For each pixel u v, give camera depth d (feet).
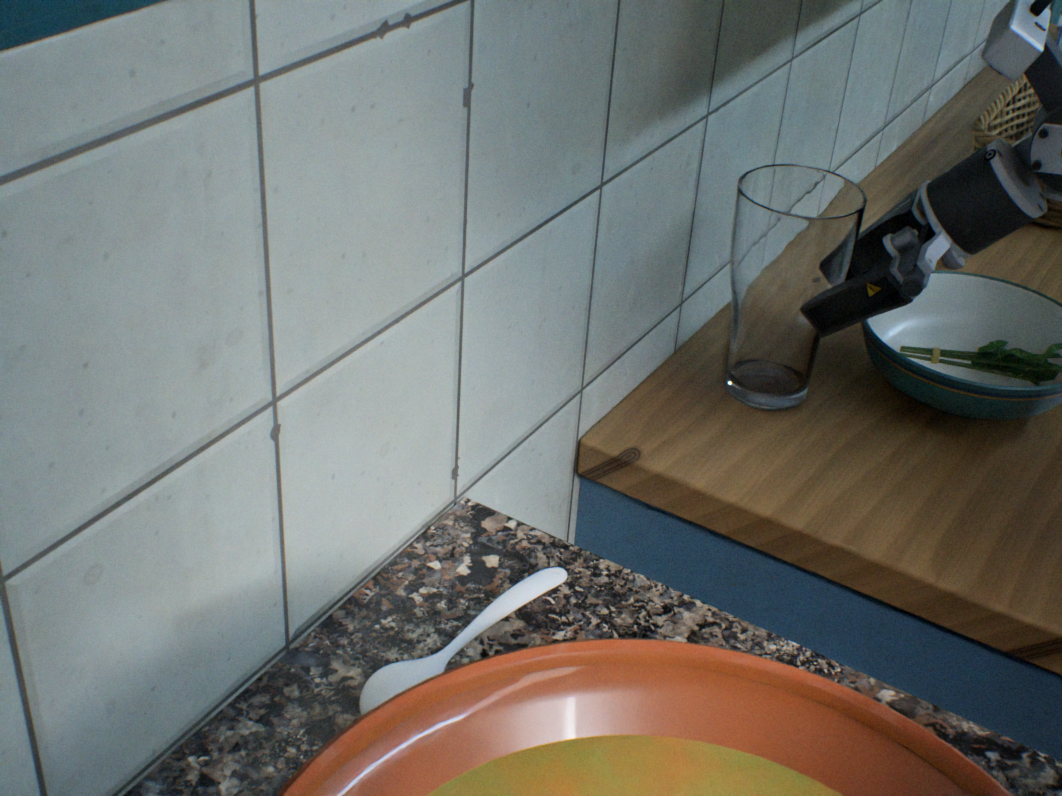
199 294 1.757
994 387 2.982
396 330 2.209
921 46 4.452
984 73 5.306
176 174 1.645
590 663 1.543
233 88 1.681
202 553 1.956
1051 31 5.814
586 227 2.703
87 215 1.544
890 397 3.261
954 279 3.439
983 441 3.125
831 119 3.873
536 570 2.447
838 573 2.809
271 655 2.217
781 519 2.835
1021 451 3.099
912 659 2.847
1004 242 4.028
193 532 1.920
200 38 1.603
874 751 1.476
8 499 1.589
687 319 3.400
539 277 2.596
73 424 1.639
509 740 1.499
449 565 2.444
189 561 1.935
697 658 1.543
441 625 2.312
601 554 3.207
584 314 2.839
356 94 1.901
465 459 2.587
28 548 1.645
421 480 2.461
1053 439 3.149
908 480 2.977
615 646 1.541
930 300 3.448
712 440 3.062
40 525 1.649
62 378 1.597
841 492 2.924
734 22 3.005
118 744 1.939
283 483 2.075
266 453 2.009
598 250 2.790
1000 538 2.822
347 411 2.163
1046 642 2.613
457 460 2.559
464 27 2.080
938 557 2.757
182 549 1.911
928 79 4.682
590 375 2.980
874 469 3.004
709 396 3.217
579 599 2.388
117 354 1.663
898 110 4.478
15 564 1.635
